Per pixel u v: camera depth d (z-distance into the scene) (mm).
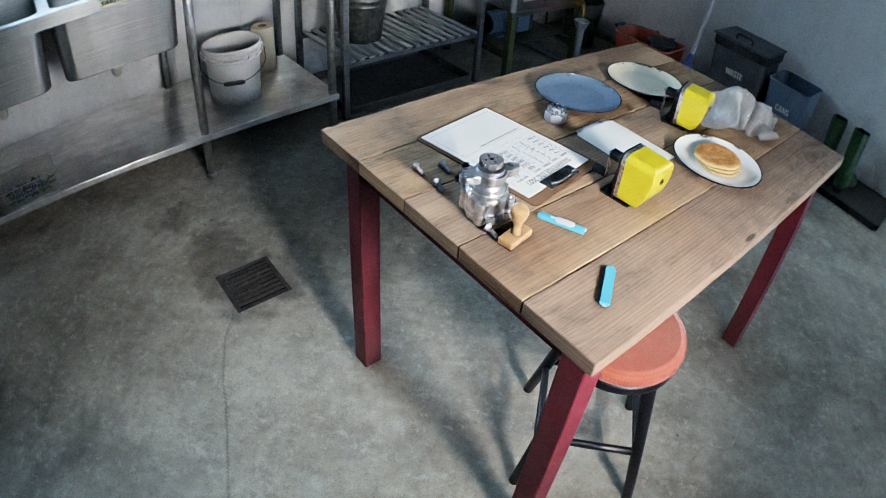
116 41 1840
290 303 1934
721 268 1027
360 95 3032
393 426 1615
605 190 1167
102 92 2451
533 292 947
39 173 2045
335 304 1943
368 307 1603
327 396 1674
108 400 1582
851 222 2514
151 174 2441
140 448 1480
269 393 1665
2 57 1575
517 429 1628
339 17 2751
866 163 2727
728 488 1482
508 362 1806
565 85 1520
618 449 1373
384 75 3227
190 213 2252
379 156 1214
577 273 986
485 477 1511
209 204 2300
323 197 2368
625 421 1657
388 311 1935
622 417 1667
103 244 2088
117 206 2265
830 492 1448
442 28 3041
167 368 1695
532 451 1166
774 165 1320
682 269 1009
